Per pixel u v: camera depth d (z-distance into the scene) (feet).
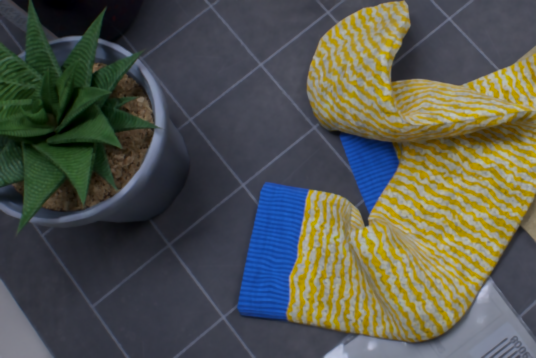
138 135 1.165
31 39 1.118
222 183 1.364
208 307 1.304
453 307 1.226
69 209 1.136
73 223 1.106
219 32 1.447
